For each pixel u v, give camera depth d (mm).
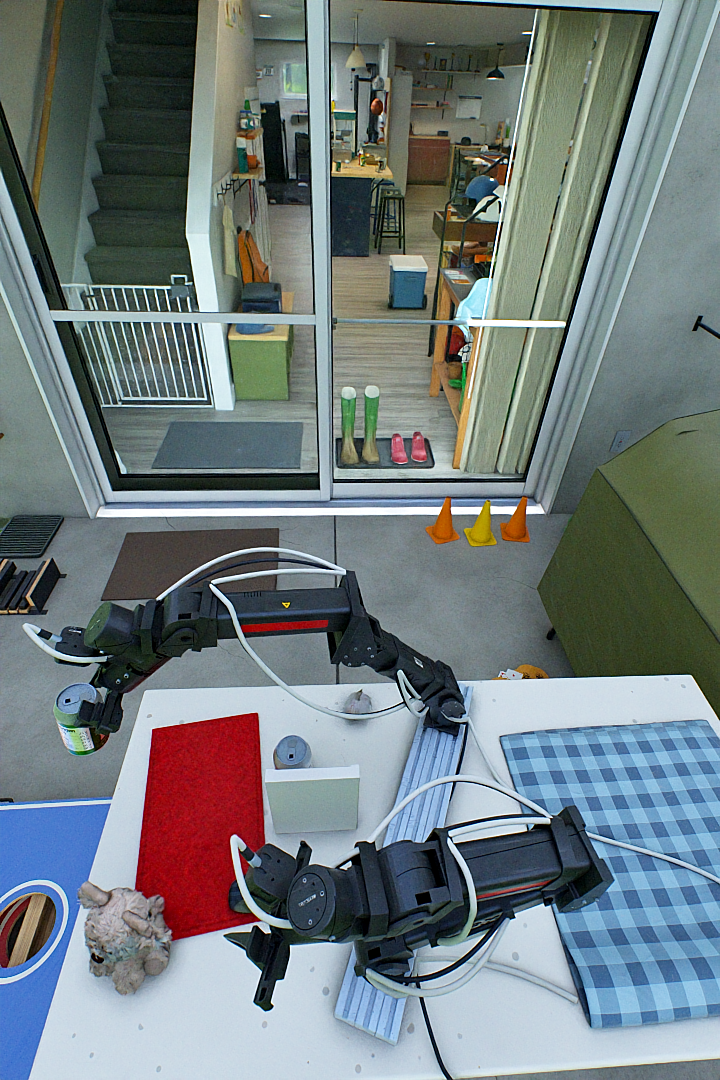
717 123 1764
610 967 763
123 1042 709
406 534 2676
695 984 751
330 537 2638
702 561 1308
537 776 996
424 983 767
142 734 1041
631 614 1514
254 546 2556
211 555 2498
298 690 1128
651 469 1558
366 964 653
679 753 1039
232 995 749
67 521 2663
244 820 923
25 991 1188
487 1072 701
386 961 667
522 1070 704
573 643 1814
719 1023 744
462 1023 735
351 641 762
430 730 1035
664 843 915
